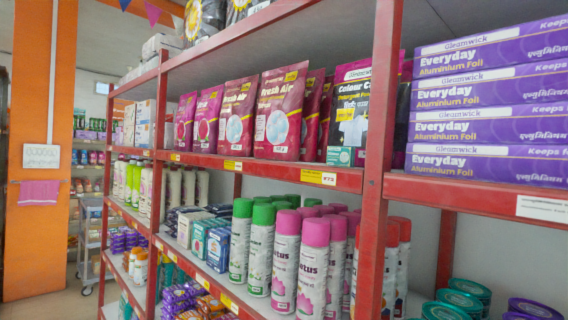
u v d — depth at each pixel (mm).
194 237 843
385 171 369
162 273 1176
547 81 278
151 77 1075
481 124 317
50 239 2655
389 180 356
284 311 557
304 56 770
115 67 6399
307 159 601
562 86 270
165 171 1289
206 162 722
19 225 2497
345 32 606
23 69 2451
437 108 353
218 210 1079
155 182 1013
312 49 715
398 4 365
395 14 361
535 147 282
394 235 520
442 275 635
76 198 3477
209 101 837
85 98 6664
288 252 554
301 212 601
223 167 658
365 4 491
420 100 368
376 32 375
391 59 361
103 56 5631
